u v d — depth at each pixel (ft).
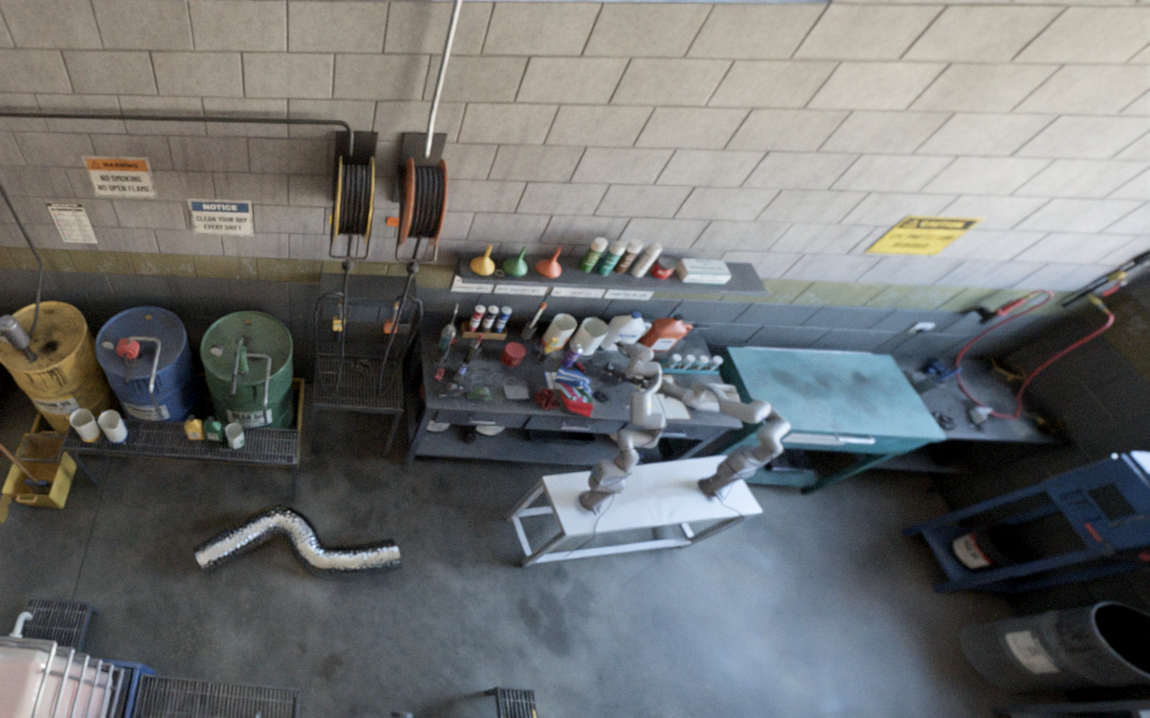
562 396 10.595
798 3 6.547
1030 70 6.912
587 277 9.758
